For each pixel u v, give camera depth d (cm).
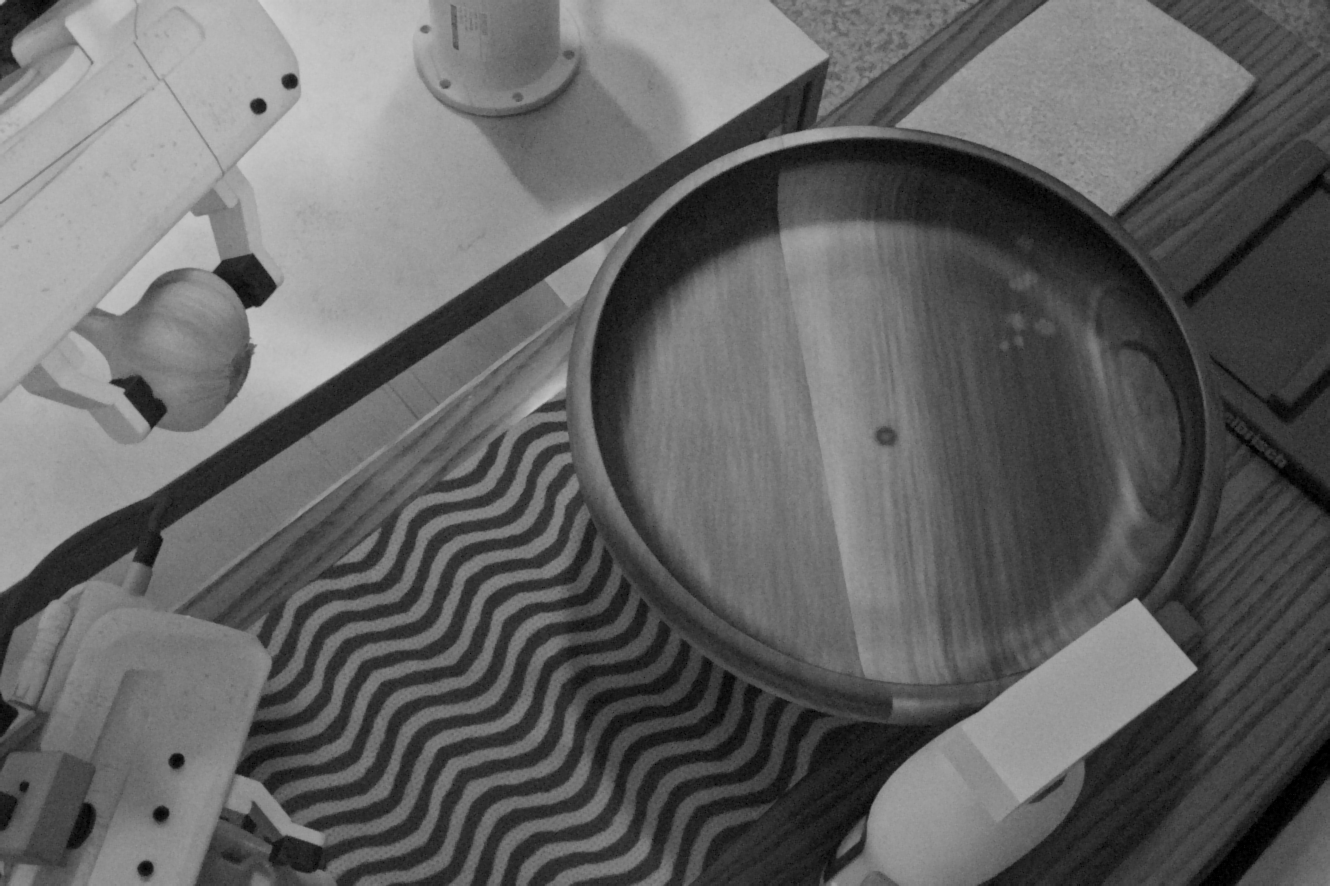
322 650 75.3
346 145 111.8
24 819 51.3
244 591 76.9
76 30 49.4
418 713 74.2
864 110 92.2
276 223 108.5
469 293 106.9
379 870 70.8
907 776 58.7
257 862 63.8
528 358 83.6
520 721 74.3
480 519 79.1
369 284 106.4
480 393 82.5
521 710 74.6
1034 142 90.4
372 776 72.8
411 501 79.5
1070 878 71.9
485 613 76.7
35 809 51.3
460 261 107.6
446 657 75.6
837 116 91.9
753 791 73.2
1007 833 56.1
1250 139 92.4
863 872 64.0
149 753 60.0
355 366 103.8
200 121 53.0
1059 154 90.0
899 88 93.1
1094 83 92.6
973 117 90.9
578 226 110.4
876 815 59.2
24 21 195.1
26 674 60.1
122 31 50.3
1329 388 82.8
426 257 107.6
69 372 49.4
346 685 74.6
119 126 50.5
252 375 102.9
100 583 62.7
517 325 148.1
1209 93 92.7
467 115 113.4
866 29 199.5
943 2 202.1
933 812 56.7
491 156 111.8
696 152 114.1
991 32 95.4
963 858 56.8
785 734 74.5
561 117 113.6
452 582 77.4
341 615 76.4
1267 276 85.9
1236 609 78.4
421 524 78.8
